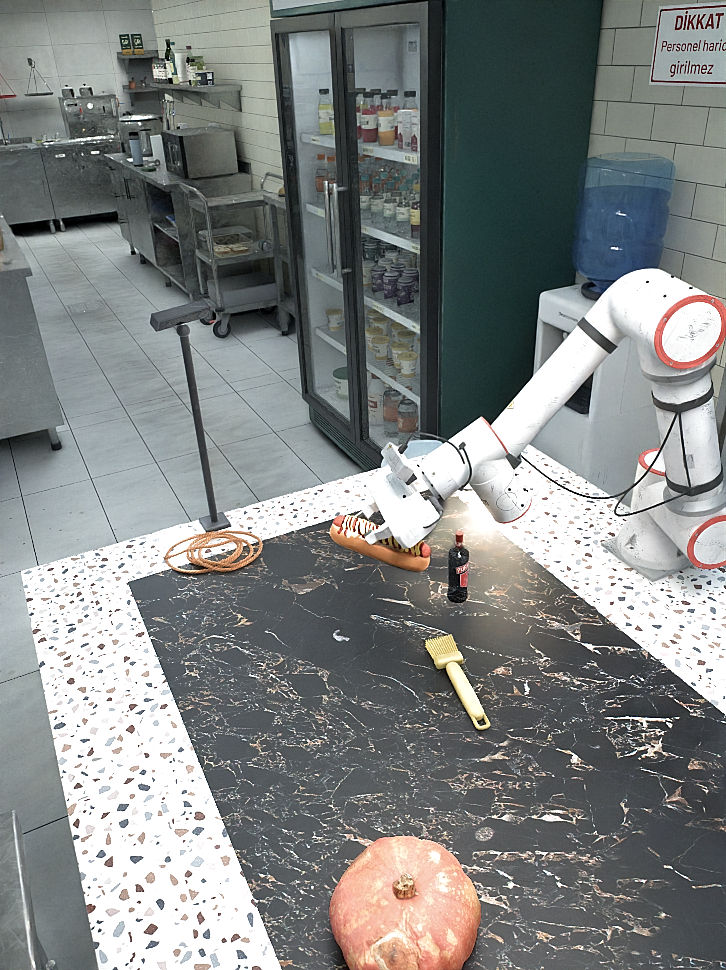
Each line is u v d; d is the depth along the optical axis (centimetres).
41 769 207.8
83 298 606.8
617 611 145.6
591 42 234.7
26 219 813.1
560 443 252.6
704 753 116.1
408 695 128.9
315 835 106.7
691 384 120.5
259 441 374.9
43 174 802.1
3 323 335.5
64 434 390.8
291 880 101.1
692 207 223.2
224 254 498.2
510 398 284.1
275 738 122.0
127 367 470.1
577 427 242.7
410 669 134.2
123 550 170.1
